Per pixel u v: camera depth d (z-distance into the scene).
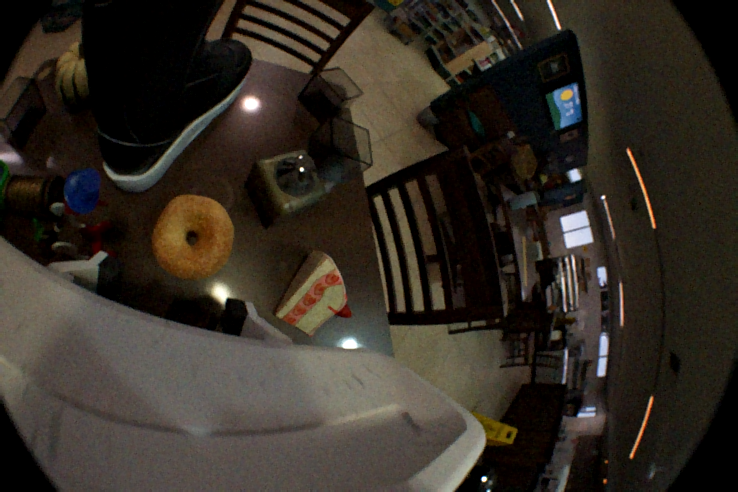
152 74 0.084
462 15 3.567
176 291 0.202
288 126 0.350
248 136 0.299
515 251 1.168
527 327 1.265
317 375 0.064
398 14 3.987
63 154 0.093
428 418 0.059
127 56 0.052
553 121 2.185
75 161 0.112
